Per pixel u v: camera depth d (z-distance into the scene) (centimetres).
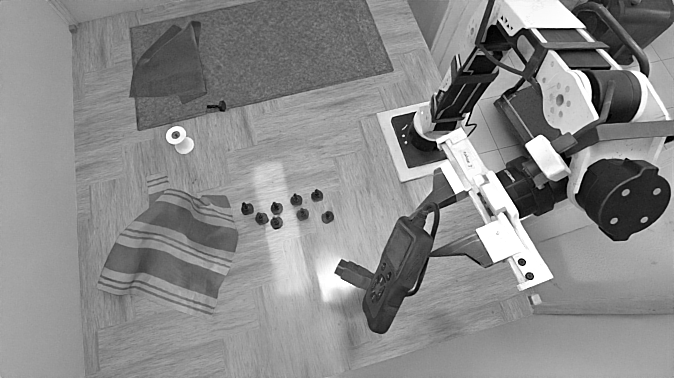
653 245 72.1
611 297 86.1
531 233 109.8
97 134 93.2
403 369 61.8
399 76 99.2
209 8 107.0
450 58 156.4
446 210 86.8
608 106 29.7
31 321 64.2
